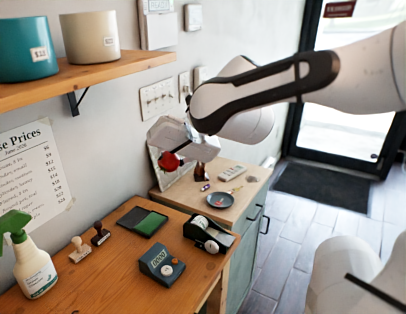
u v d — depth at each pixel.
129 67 0.565
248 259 1.438
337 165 2.951
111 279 0.757
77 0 0.691
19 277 0.662
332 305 0.381
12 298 0.716
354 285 0.381
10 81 0.454
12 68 0.443
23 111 0.661
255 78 0.430
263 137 0.560
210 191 1.161
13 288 0.743
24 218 0.634
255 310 1.633
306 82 0.380
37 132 0.705
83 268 0.793
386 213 2.298
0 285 0.733
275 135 2.769
